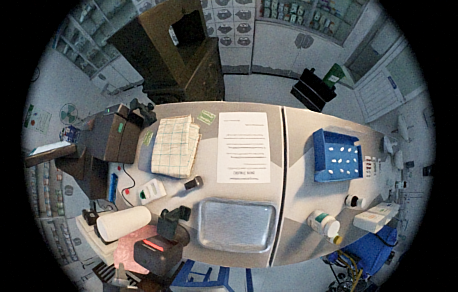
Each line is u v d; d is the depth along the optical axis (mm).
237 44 956
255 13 606
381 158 229
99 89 1366
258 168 288
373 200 196
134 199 291
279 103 1343
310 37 660
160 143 289
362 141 267
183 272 332
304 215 244
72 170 169
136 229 198
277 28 697
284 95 1368
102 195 271
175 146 285
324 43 646
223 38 886
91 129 274
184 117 326
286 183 273
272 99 1364
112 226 128
